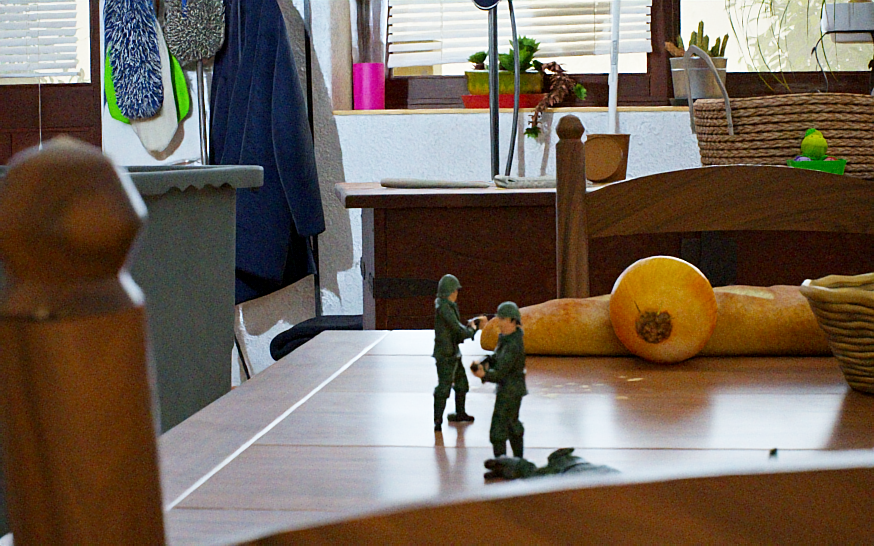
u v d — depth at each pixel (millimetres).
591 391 1231
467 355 1423
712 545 313
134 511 345
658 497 315
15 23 6148
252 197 5424
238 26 5621
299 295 5752
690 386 1246
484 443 1043
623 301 1337
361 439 1060
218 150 5668
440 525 328
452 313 1091
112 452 341
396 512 331
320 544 337
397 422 1117
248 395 1233
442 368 1090
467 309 3590
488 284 3590
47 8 6119
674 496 314
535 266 3594
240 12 5622
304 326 5433
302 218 5442
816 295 1184
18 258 336
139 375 344
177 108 5674
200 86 5611
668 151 5566
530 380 1285
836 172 3690
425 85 6019
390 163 5680
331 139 5697
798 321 1378
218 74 5662
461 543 327
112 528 343
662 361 1347
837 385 1238
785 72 5918
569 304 1410
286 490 919
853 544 307
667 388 1239
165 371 1897
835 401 1170
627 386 1250
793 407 1149
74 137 6188
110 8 5527
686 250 3591
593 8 5888
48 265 335
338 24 5802
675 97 5700
